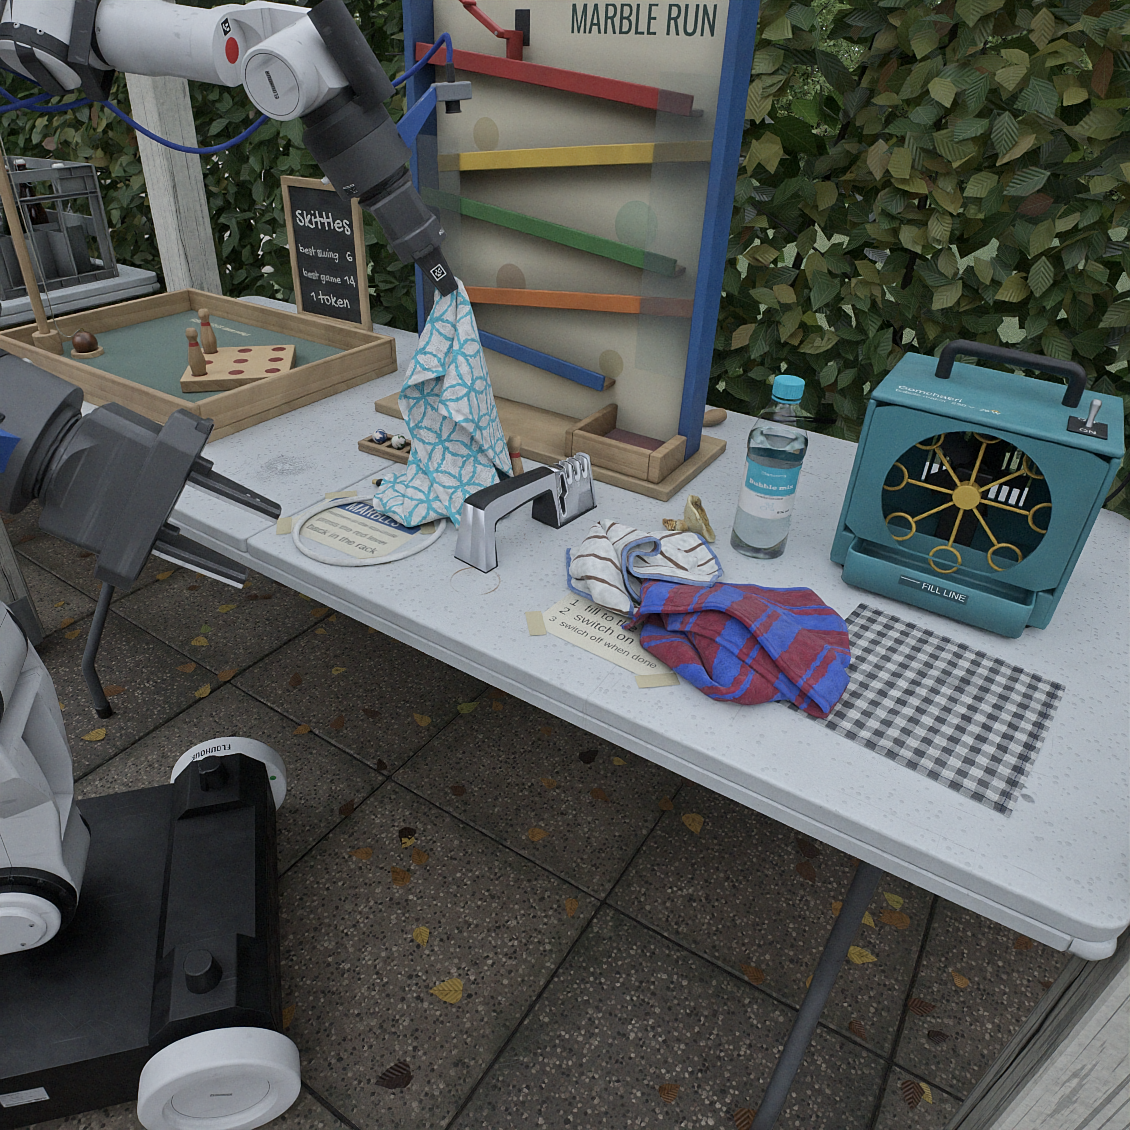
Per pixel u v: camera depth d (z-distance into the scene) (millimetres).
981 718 697
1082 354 1097
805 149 1689
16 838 937
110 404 475
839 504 1044
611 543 838
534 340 1191
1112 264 1440
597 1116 1059
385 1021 1158
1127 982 545
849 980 1239
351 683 1797
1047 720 697
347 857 1402
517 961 1250
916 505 997
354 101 729
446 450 942
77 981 1015
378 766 1586
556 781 1576
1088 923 527
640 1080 1102
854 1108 1075
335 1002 1179
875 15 1156
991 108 1227
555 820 1493
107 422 453
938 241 1103
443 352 885
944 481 896
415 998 1191
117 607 2001
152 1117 931
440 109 1101
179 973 993
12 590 1714
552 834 1465
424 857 1407
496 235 1145
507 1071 1106
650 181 986
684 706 700
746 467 874
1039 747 667
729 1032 1164
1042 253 1108
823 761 649
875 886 822
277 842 1422
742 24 817
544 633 780
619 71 945
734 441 1207
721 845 1457
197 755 1337
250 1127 1012
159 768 1555
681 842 1460
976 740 673
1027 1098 648
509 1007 1186
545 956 1259
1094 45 953
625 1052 1135
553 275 1123
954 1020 1185
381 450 1101
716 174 895
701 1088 1095
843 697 715
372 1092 1073
